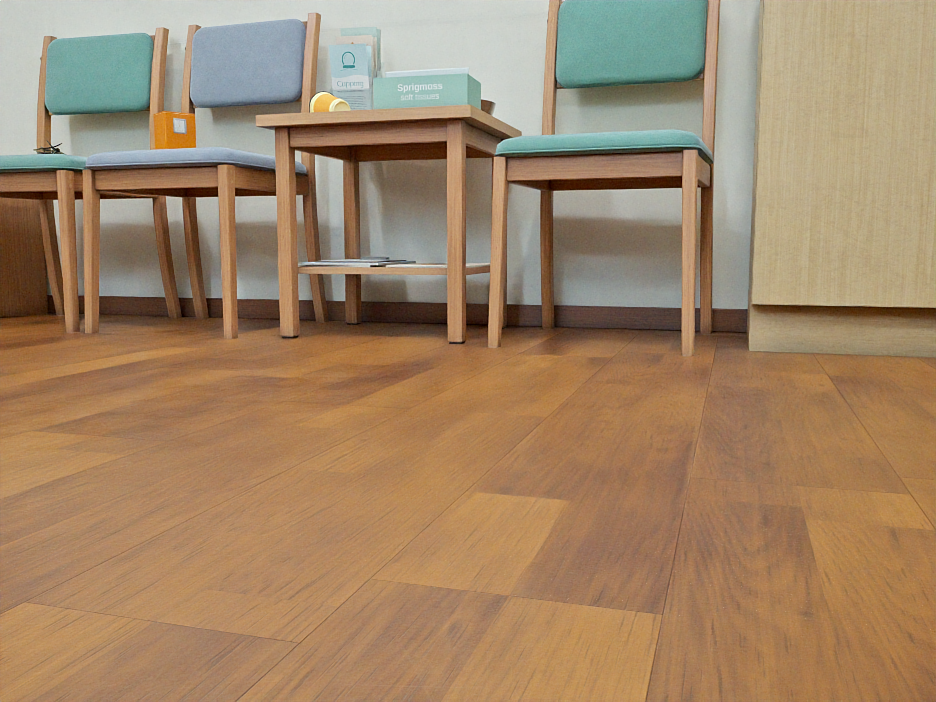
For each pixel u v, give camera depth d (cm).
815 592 55.6
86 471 85.3
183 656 47.0
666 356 172.7
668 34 206.3
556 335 212.7
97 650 47.6
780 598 54.6
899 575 58.4
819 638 49.1
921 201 164.6
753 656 46.9
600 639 49.0
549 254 223.6
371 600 54.3
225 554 62.4
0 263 263.1
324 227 251.3
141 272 271.6
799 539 65.5
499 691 43.3
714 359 168.2
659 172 174.0
